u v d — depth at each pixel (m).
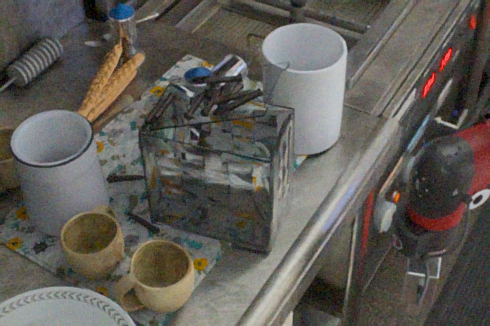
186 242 1.273
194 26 1.893
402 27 1.684
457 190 1.112
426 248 1.203
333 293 1.933
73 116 1.251
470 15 1.898
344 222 1.330
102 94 1.479
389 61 1.601
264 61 1.325
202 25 1.893
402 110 1.611
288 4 1.880
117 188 1.360
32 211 1.254
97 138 1.449
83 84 1.568
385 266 2.324
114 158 1.411
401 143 1.706
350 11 1.922
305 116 1.345
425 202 1.140
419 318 2.192
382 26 1.687
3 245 1.280
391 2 1.751
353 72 1.542
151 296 1.119
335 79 1.315
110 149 1.428
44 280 1.229
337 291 1.920
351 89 1.541
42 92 1.554
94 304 1.119
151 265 1.195
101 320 1.105
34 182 1.196
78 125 1.257
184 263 1.182
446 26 1.762
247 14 1.912
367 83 1.552
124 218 1.312
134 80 1.573
